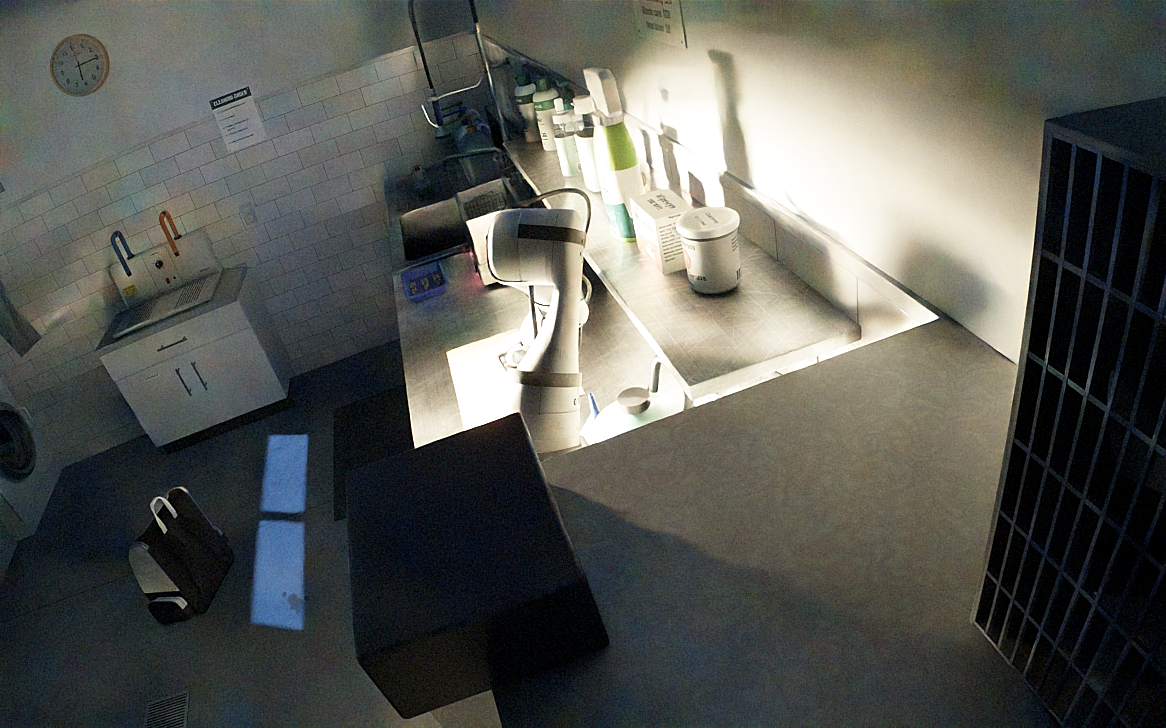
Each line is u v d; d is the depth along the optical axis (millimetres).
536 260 825
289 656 2348
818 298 907
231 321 3234
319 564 2701
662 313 932
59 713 2192
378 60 3235
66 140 2795
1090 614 306
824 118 769
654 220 965
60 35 2539
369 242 3710
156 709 2190
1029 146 505
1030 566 407
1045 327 294
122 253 3187
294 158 3326
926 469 529
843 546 485
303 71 3129
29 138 2702
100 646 2457
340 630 2422
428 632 389
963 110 559
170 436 3391
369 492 492
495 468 493
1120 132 223
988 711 371
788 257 973
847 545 485
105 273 3196
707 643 441
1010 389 585
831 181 808
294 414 3607
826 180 818
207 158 3144
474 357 1976
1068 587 425
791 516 514
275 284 3619
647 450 594
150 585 2433
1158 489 323
